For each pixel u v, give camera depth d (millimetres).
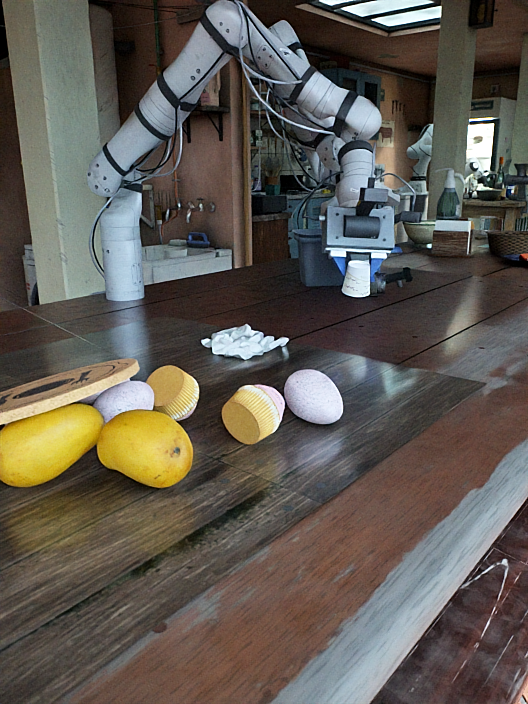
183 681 350
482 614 873
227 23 1069
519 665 782
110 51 3110
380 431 680
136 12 3288
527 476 591
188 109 1201
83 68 1872
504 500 545
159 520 510
